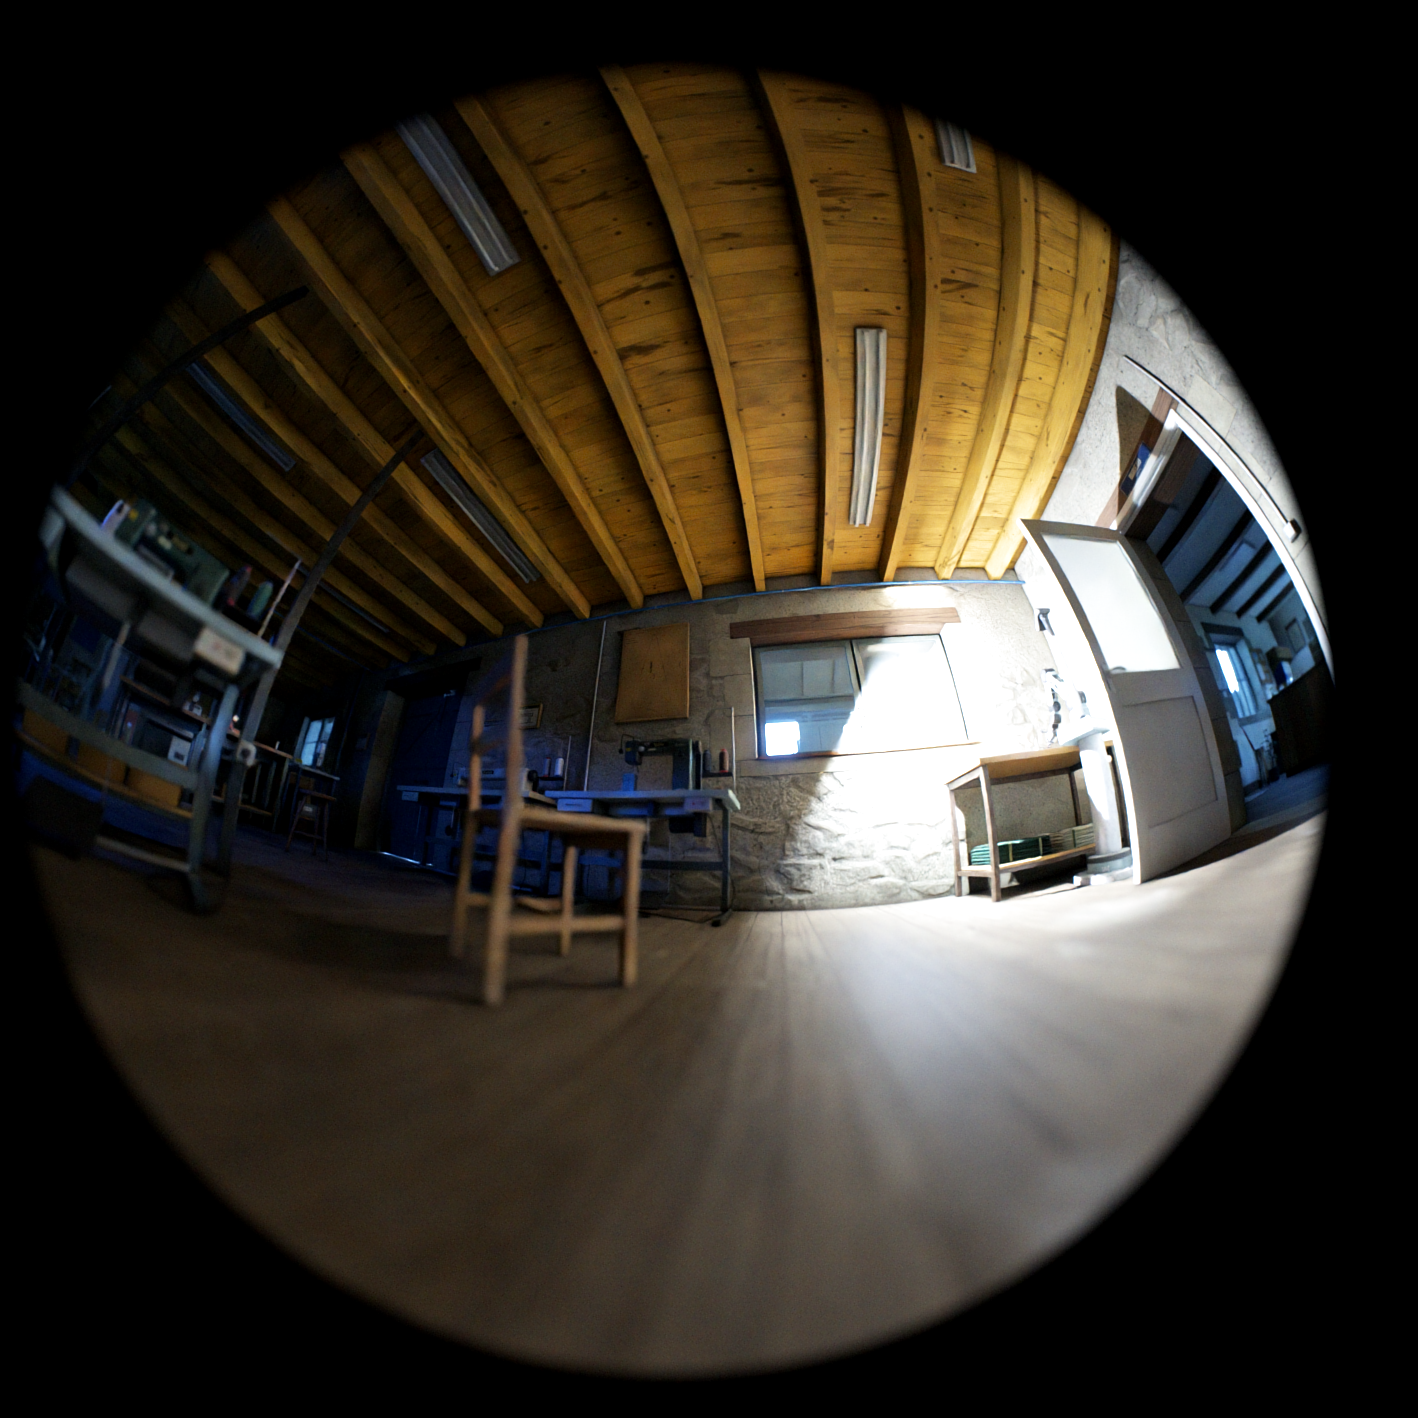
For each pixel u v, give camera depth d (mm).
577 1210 136
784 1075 397
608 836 1073
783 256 864
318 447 1586
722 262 944
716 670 3101
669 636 3321
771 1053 474
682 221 666
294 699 5911
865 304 1022
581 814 2345
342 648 4294
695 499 2535
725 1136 265
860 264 801
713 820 2664
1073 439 1199
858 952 1078
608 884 2695
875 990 700
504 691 3722
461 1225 81
